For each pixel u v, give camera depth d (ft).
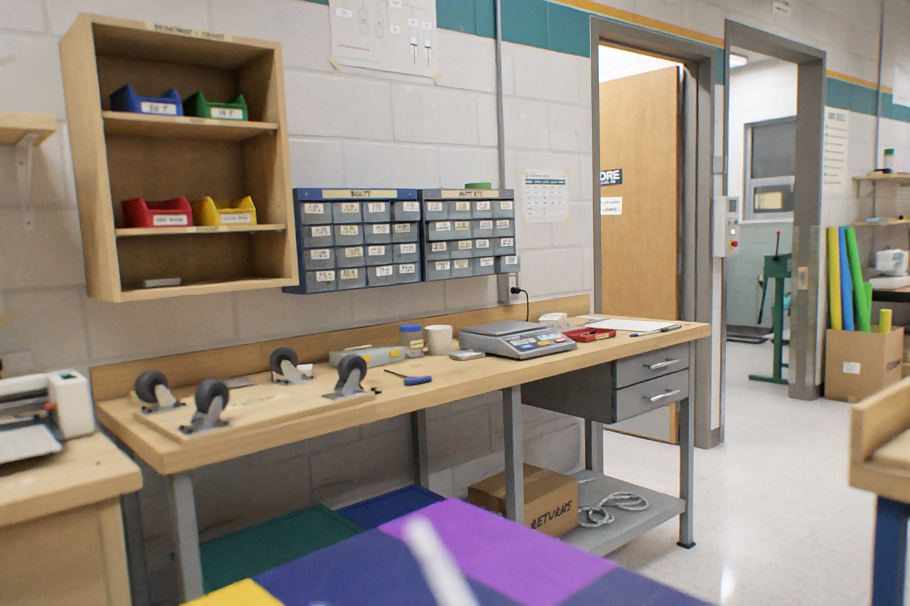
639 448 12.524
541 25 8.700
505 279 8.438
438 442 8.142
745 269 23.815
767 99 22.503
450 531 3.993
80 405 4.508
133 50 5.361
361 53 7.015
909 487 3.271
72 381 4.474
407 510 6.771
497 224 7.777
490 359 6.626
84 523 3.786
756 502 9.925
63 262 5.427
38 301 5.338
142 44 5.211
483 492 7.624
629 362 7.454
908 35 17.298
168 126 5.246
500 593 3.290
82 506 3.772
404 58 7.364
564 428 9.662
